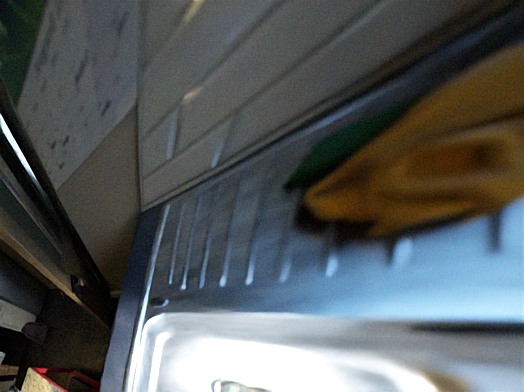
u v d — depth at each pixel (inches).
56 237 32.17
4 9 14.07
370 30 12.55
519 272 9.19
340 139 12.64
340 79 13.68
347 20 12.34
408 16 12.34
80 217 27.52
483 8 12.34
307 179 13.49
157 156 17.70
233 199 16.12
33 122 18.17
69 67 14.77
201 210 17.69
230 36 12.68
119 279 44.18
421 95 11.64
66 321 73.48
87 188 22.61
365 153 11.51
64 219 39.24
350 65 13.32
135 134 16.87
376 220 11.29
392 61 13.35
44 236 27.96
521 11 11.13
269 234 13.58
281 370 14.26
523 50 10.41
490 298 9.20
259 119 15.04
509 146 9.20
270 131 15.51
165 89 14.40
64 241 36.61
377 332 11.14
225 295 13.78
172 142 16.73
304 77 13.61
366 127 12.23
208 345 17.34
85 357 58.19
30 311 85.99
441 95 10.76
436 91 11.03
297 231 12.79
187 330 18.42
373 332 11.21
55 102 16.49
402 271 10.27
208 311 14.12
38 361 79.06
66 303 78.31
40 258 22.44
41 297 89.31
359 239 11.30
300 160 14.34
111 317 55.78
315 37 12.64
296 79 13.66
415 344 11.36
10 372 77.97
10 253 66.37
